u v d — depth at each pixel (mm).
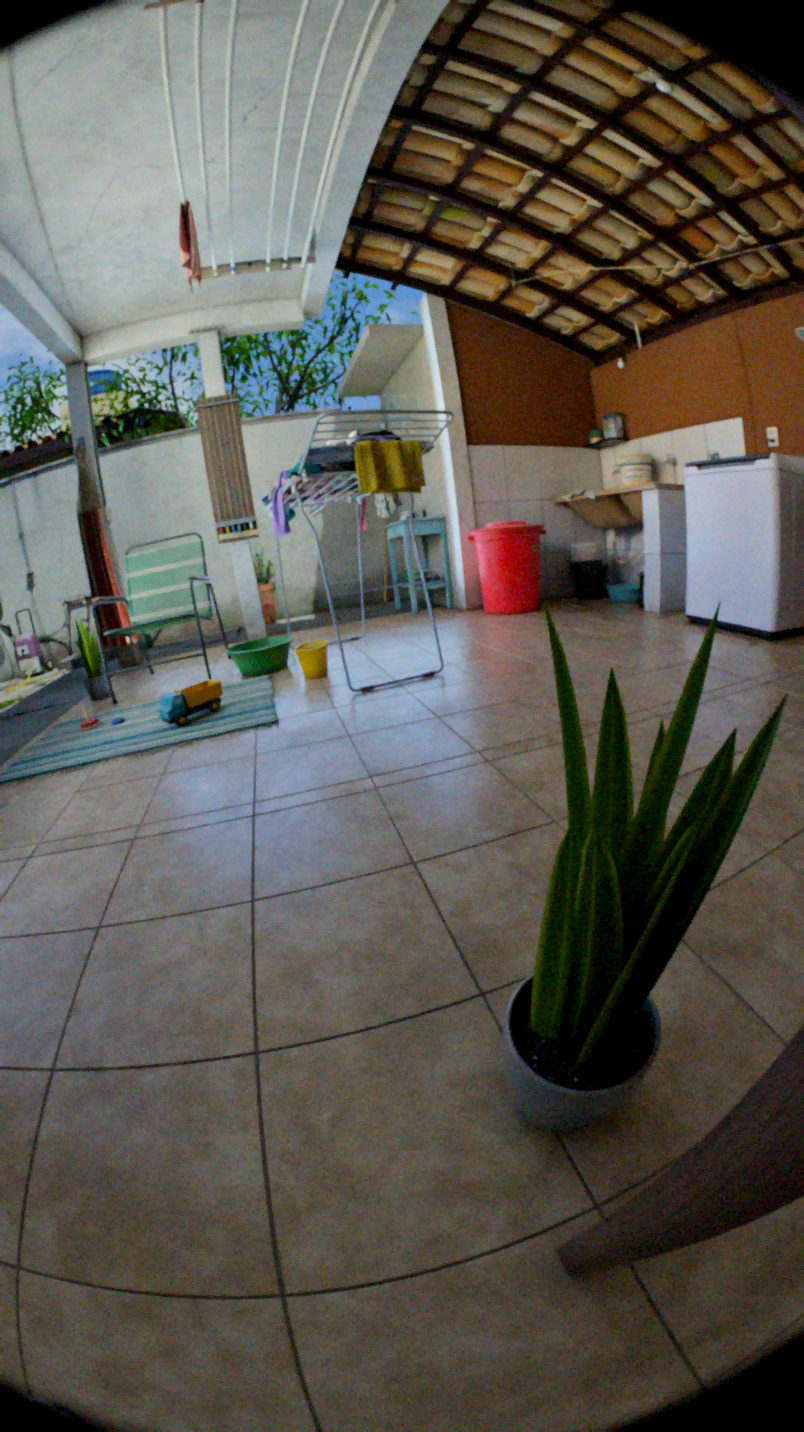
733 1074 312
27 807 1194
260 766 1270
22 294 1444
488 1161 315
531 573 2992
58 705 2497
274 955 623
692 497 1974
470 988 525
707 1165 82
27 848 968
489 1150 326
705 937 500
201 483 4054
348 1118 382
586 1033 309
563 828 809
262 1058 462
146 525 4069
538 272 2136
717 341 1789
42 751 1664
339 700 1748
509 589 3032
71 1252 197
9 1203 229
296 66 524
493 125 924
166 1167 322
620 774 287
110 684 2227
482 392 2953
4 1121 334
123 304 2168
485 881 714
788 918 471
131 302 2177
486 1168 308
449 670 1936
